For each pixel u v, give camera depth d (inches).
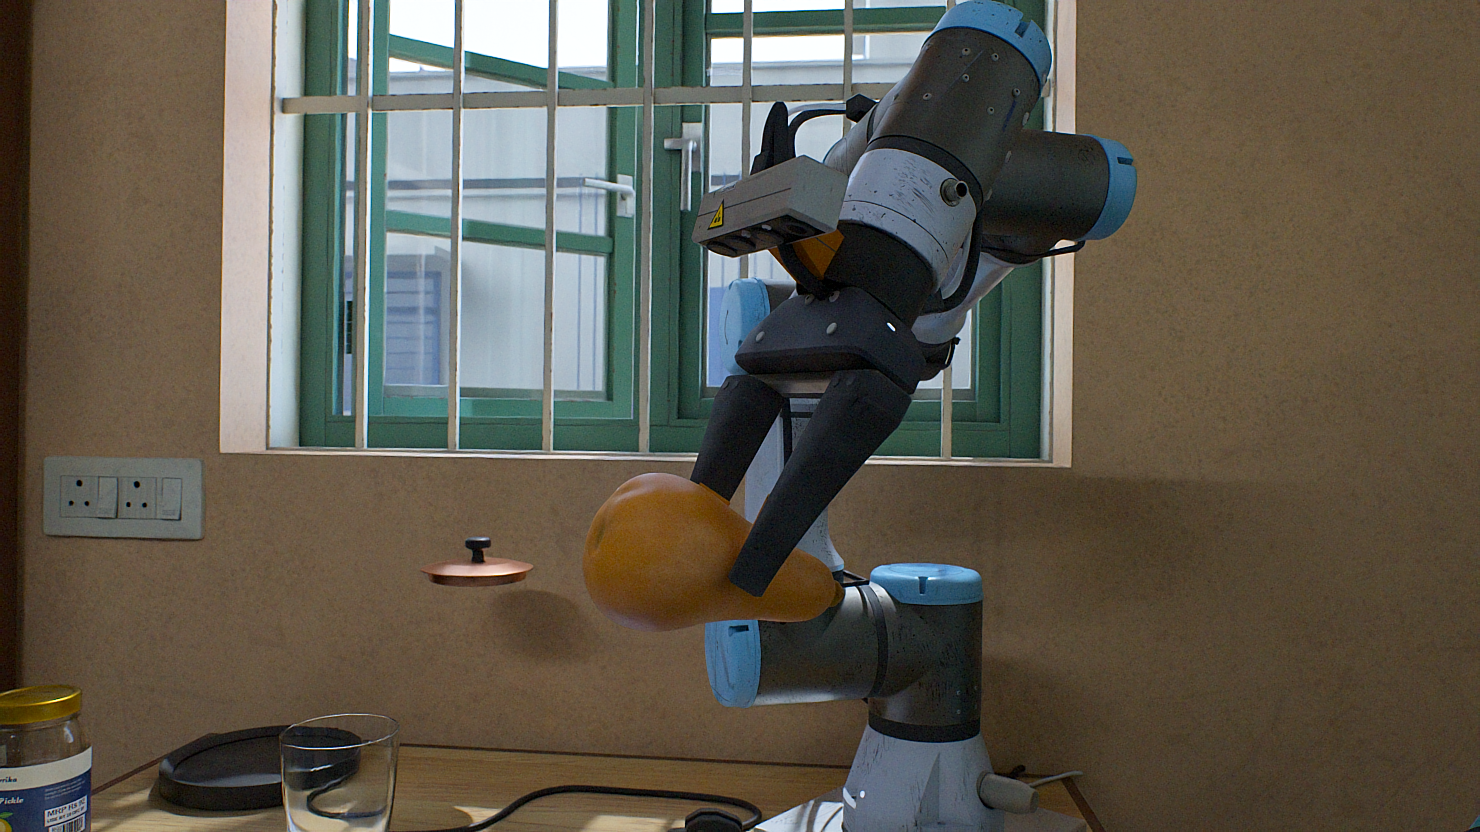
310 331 48.84
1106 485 38.63
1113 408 38.61
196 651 42.69
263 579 42.36
